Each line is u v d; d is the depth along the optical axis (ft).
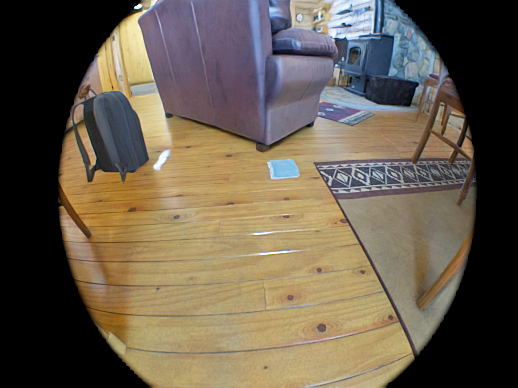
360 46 8.173
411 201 2.775
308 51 3.698
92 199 2.934
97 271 1.869
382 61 8.055
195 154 4.214
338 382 1.190
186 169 3.675
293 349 1.395
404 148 4.452
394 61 8.850
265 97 3.565
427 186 3.093
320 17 16.940
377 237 2.245
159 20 4.237
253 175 3.468
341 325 1.520
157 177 3.458
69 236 2.231
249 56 3.197
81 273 1.809
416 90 7.744
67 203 1.888
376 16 7.690
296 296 1.742
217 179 3.372
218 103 4.411
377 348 1.345
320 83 4.531
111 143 2.973
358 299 1.689
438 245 2.079
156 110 8.003
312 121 5.425
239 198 2.931
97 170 3.517
